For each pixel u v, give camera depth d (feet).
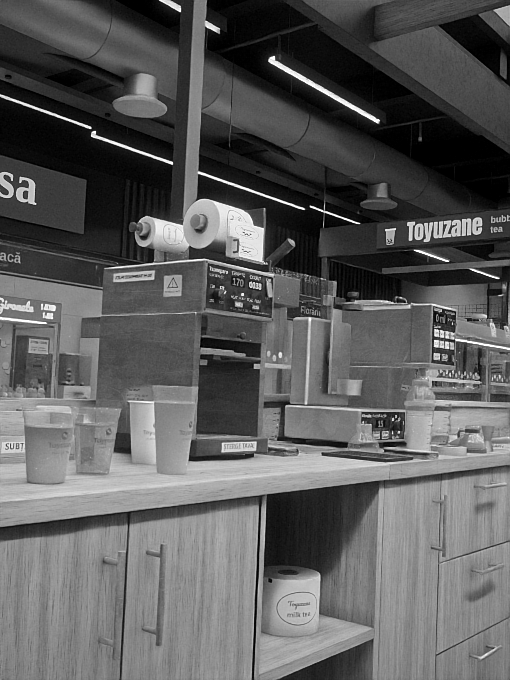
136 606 4.400
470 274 33.813
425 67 12.476
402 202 37.759
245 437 6.548
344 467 6.059
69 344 29.120
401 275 33.146
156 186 32.500
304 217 40.613
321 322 8.722
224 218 6.320
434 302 46.864
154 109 19.938
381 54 11.411
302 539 6.896
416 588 6.957
